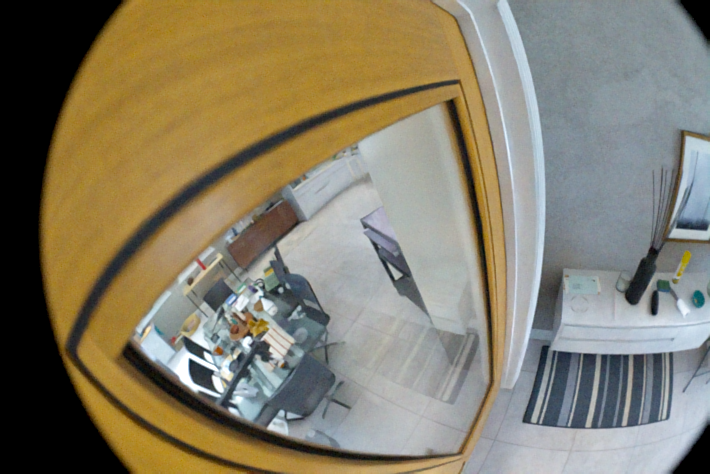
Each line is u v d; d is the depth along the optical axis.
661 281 0.603
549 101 0.646
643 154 0.503
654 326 0.513
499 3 0.239
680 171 0.377
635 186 0.597
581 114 0.600
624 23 0.227
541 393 1.152
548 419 0.959
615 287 0.797
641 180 0.563
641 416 0.483
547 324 1.399
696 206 0.360
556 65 0.538
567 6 0.339
